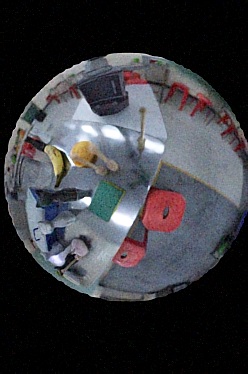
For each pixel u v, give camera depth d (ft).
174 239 2.585
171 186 2.886
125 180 0.619
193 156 2.898
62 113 4.350
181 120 3.143
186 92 2.006
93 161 0.668
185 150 2.969
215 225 2.306
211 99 1.987
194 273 1.728
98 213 0.535
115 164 0.560
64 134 0.769
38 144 0.722
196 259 2.120
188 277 1.732
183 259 2.303
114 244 0.566
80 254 0.462
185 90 1.916
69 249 0.597
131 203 0.594
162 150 0.614
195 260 2.117
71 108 4.244
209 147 2.822
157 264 2.463
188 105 3.165
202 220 2.507
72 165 0.691
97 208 0.539
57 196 0.450
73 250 0.433
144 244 1.574
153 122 1.033
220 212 2.355
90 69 0.343
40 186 0.737
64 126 0.794
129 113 1.097
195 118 3.072
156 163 0.607
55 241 0.627
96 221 0.606
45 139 0.718
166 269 2.323
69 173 0.686
